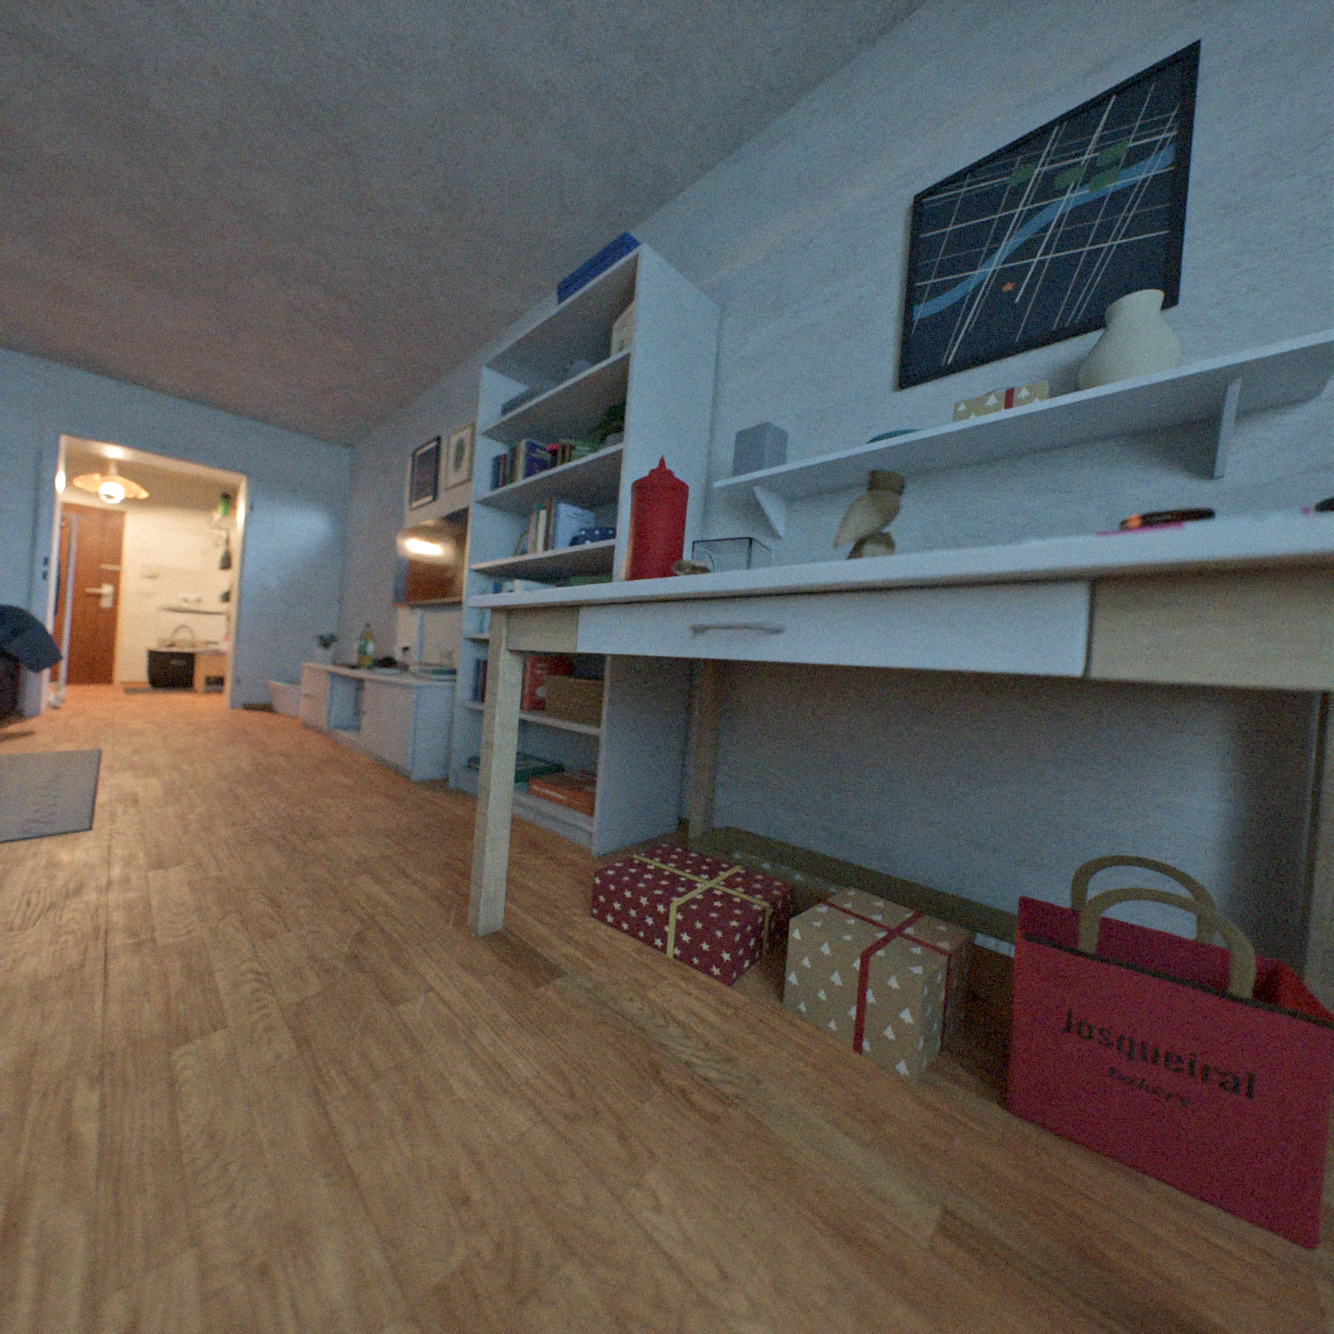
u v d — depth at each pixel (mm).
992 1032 705
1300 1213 454
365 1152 498
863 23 1157
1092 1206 480
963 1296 406
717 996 753
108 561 4528
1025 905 670
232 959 785
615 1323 380
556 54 1245
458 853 1228
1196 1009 496
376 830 1353
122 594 4615
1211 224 800
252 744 2358
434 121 1418
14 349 2695
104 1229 423
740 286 1424
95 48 1280
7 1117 516
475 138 1460
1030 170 954
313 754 2213
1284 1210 460
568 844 1319
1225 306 785
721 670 1319
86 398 2899
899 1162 514
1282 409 741
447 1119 537
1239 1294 416
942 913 960
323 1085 570
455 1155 499
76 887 980
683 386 1363
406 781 1850
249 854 1166
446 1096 564
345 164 1559
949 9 1082
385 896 1003
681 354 1350
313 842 1253
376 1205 451
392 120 1421
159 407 3110
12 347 2677
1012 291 965
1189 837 783
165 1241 417
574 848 1294
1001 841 946
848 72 1233
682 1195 472
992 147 1014
